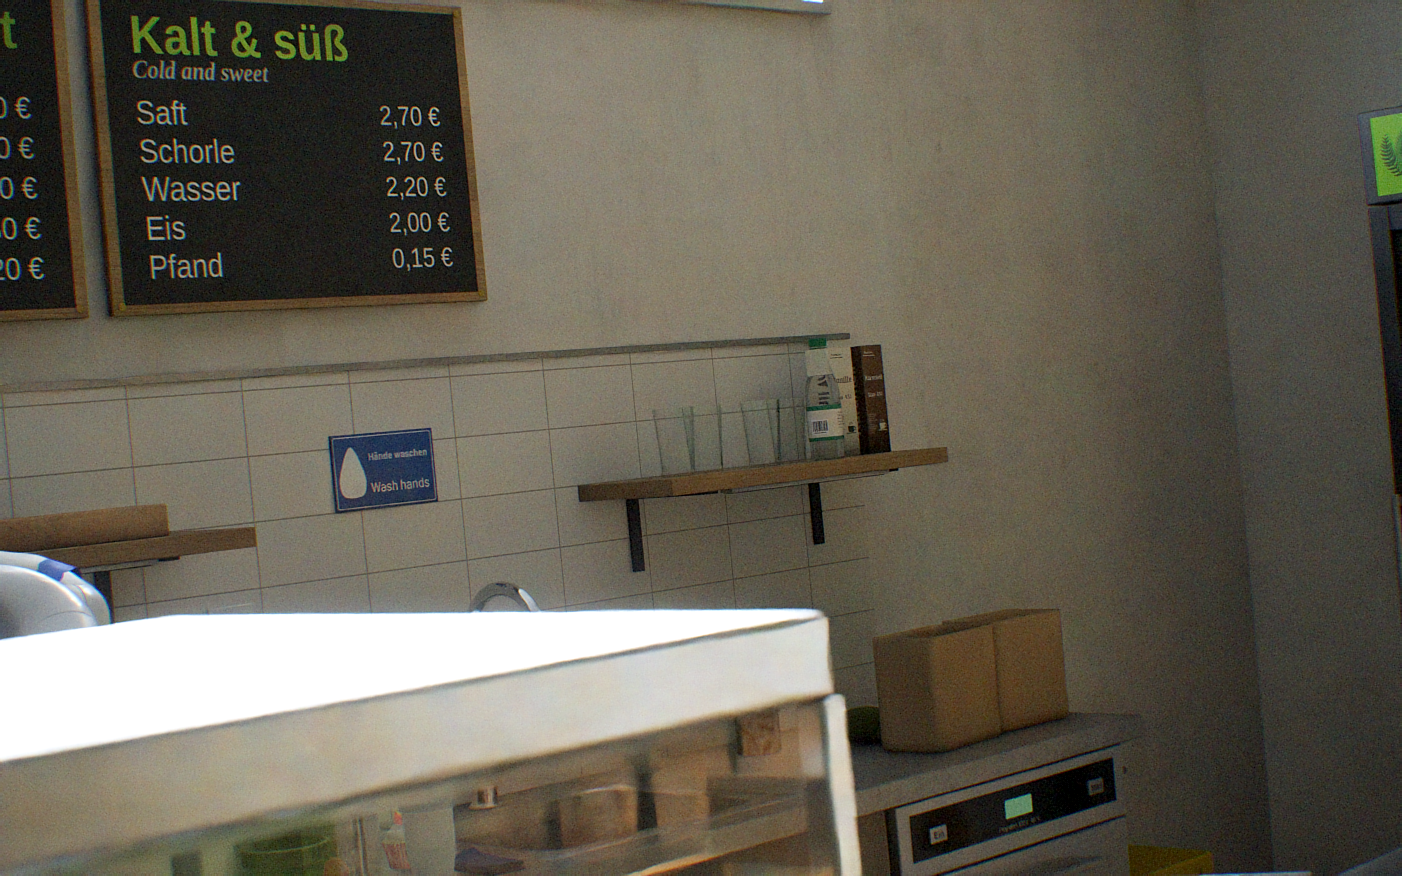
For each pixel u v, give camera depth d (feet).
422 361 12.088
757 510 13.742
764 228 13.991
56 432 10.608
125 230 10.853
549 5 12.919
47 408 10.584
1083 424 16.066
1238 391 17.368
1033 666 12.943
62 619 7.664
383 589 11.834
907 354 14.822
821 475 13.003
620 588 12.953
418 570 11.996
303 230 11.558
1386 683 16.583
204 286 11.137
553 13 12.936
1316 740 17.054
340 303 11.688
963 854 11.894
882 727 12.483
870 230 14.656
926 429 14.902
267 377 11.433
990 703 12.577
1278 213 16.996
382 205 11.908
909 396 14.808
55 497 10.582
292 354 11.583
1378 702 16.642
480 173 12.498
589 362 12.906
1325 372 16.795
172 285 11.013
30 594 7.742
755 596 13.683
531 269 12.702
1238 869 17.059
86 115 10.856
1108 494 16.215
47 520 9.801
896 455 13.454
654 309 13.319
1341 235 16.614
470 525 12.251
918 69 15.094
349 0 11.847
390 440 11.910
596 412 12.917
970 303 15.296
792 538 13.932
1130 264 16.586
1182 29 17.274
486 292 12.348
